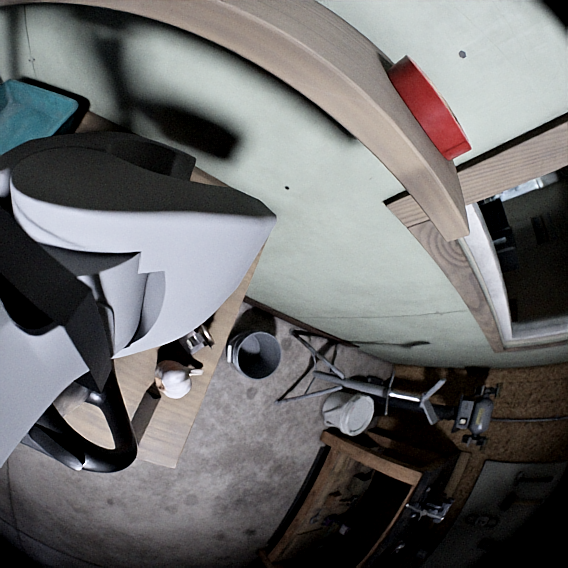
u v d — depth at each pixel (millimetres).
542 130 74
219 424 1071
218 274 95
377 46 126
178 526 706
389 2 82
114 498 629
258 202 119
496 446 555
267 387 1252
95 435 209
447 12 61
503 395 752
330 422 1384
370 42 118
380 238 372
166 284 75
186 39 169
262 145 292
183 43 174
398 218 294
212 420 1062
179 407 281
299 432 1263
